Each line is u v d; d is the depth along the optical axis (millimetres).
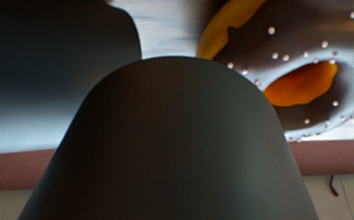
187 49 240
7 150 184
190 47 239
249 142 87
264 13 188
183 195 69
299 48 192
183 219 65
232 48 197
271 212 72
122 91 100
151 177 72
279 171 86
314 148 965
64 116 176
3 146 178
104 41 175
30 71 160
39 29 161
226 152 81
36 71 161
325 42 190
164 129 84
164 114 88
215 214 67
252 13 191
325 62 232
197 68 106
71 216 69
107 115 93
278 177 83
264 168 82
